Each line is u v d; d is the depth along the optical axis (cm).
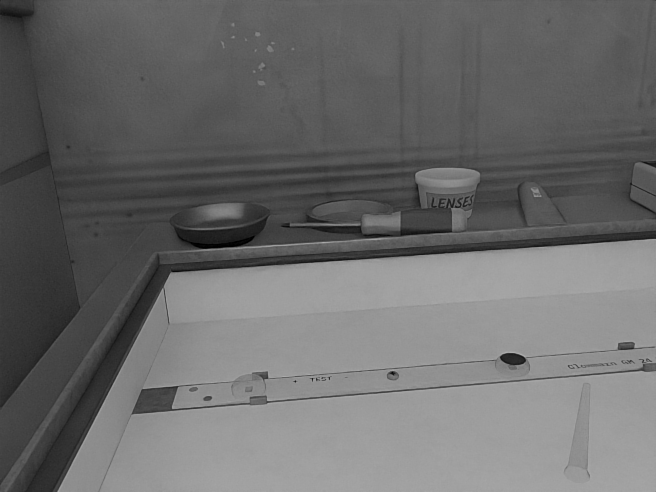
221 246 51.0
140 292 29.4
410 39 59.3
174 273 34.0
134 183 61.6
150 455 23.3
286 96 60.1
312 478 21.6
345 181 63.4
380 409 25.6
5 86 51.1
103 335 23.6
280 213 63.9
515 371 28.0
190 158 61.2
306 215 57.5
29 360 52.1
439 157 63.5
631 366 28.0
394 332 32.6
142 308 27.8
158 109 59.4
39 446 17.1
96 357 22.4
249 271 34.4
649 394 25.8
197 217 56.3
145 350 29.3
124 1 56.0
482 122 62.7
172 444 23.9
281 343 32.0
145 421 25.5
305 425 24.7
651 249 36.2
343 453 22.9
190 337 33.2
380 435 23.9
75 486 19.4
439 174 57.5
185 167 61.5
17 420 27.4
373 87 60.5
